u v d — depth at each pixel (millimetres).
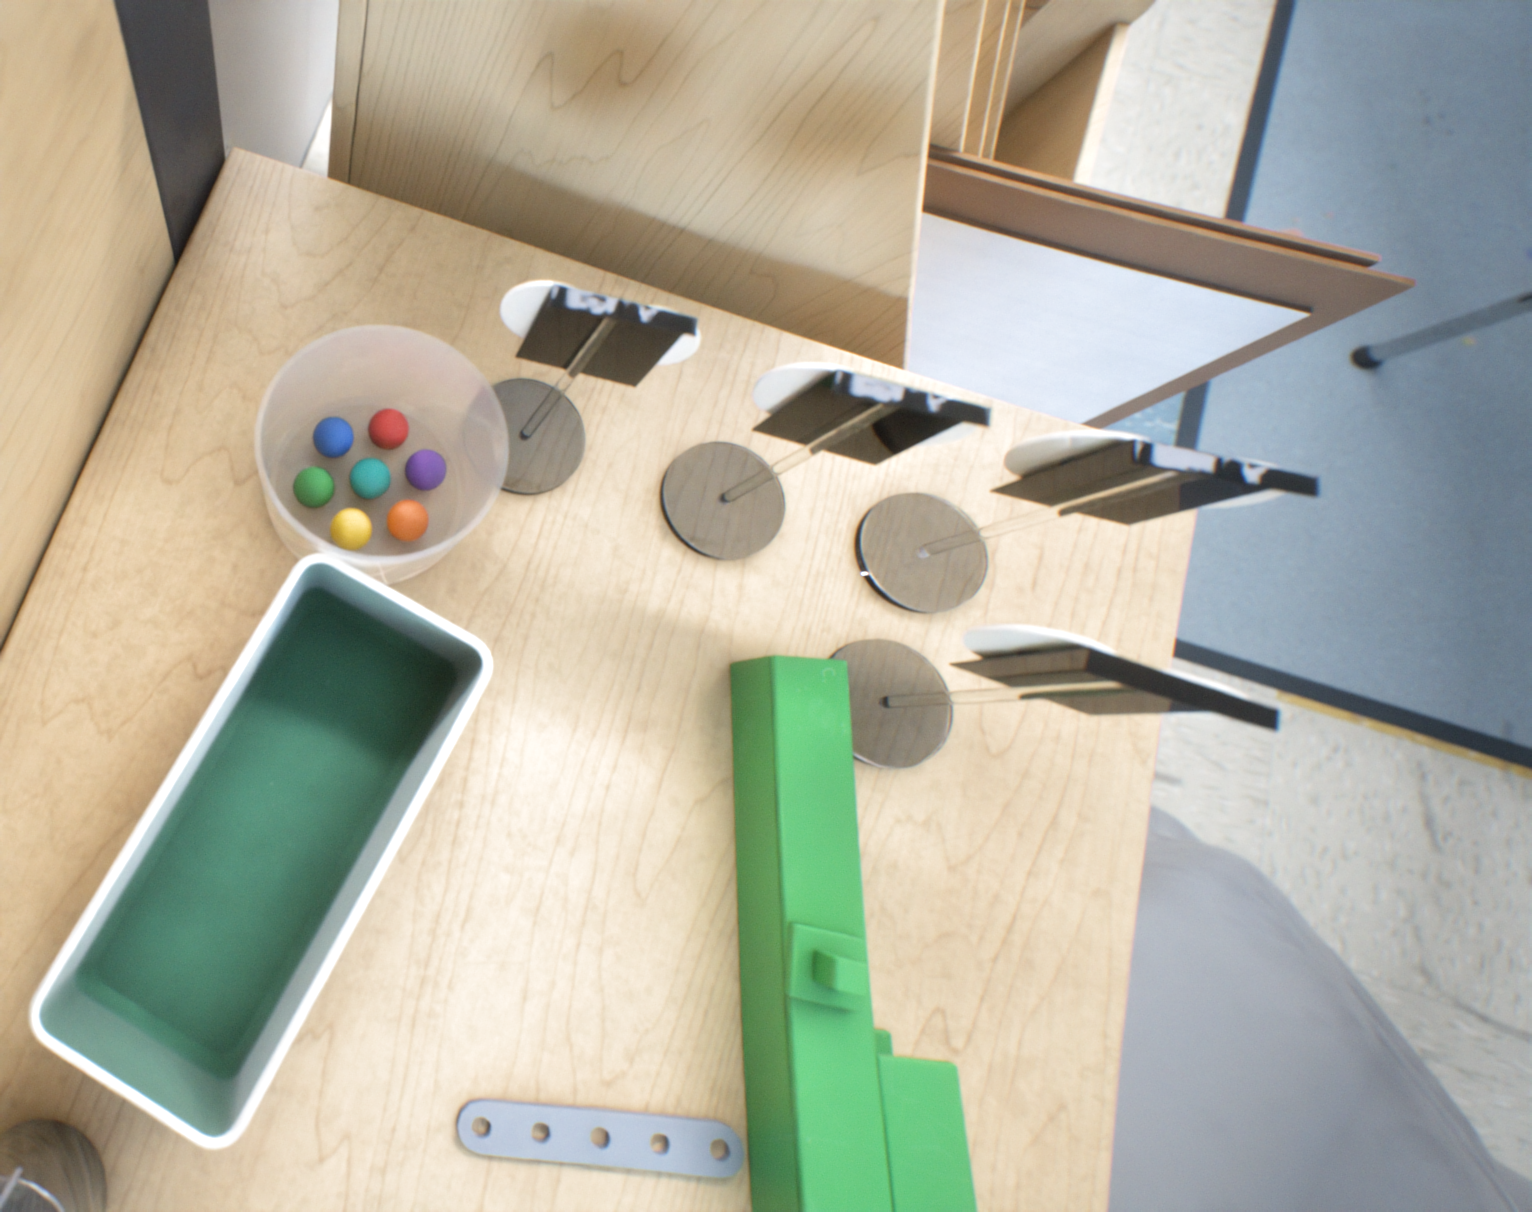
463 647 253
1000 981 270
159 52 244
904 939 272
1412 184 1171
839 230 312
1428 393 1108
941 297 444
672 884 274
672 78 277
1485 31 1223
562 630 291
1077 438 219
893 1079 237
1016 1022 267
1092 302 421
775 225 320
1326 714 1019
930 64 247
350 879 262
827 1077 237
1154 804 993
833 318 356
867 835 279
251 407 307
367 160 366
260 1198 253
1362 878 981
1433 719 1018
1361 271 379
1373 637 1040
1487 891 981
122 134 240
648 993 267
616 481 303
